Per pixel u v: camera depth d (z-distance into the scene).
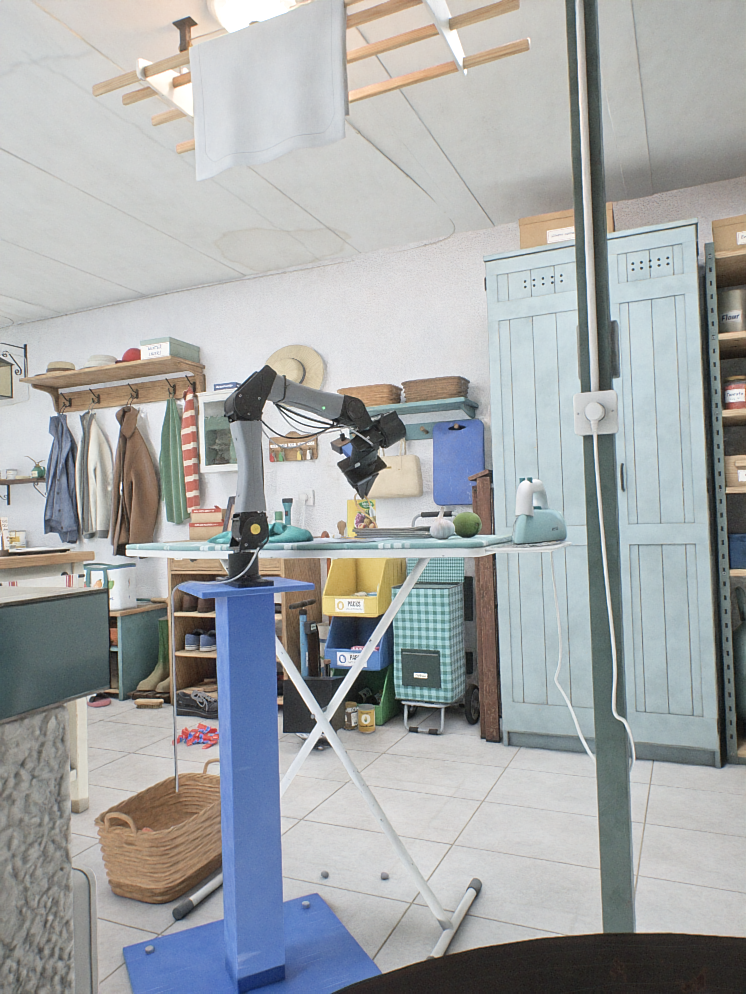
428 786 2.498
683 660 2.610
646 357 2.673
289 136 1.608
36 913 0.373
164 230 3.364
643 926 1.622
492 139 2.638
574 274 2.783
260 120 1.662
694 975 0.301
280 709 3.571
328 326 3.803
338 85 1.570
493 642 2.951
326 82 1.590
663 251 2.652
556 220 2.913
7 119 2.407
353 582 3.654
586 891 1.779
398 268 3.642
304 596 3.613
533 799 2.356
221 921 1.676
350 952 1.541
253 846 1.440
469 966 0.298
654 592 2.653
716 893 1.750
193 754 2.924
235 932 1.423
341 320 3.771
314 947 1.563
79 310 4.538
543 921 1.655
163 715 3.530
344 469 1.639
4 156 2.631
